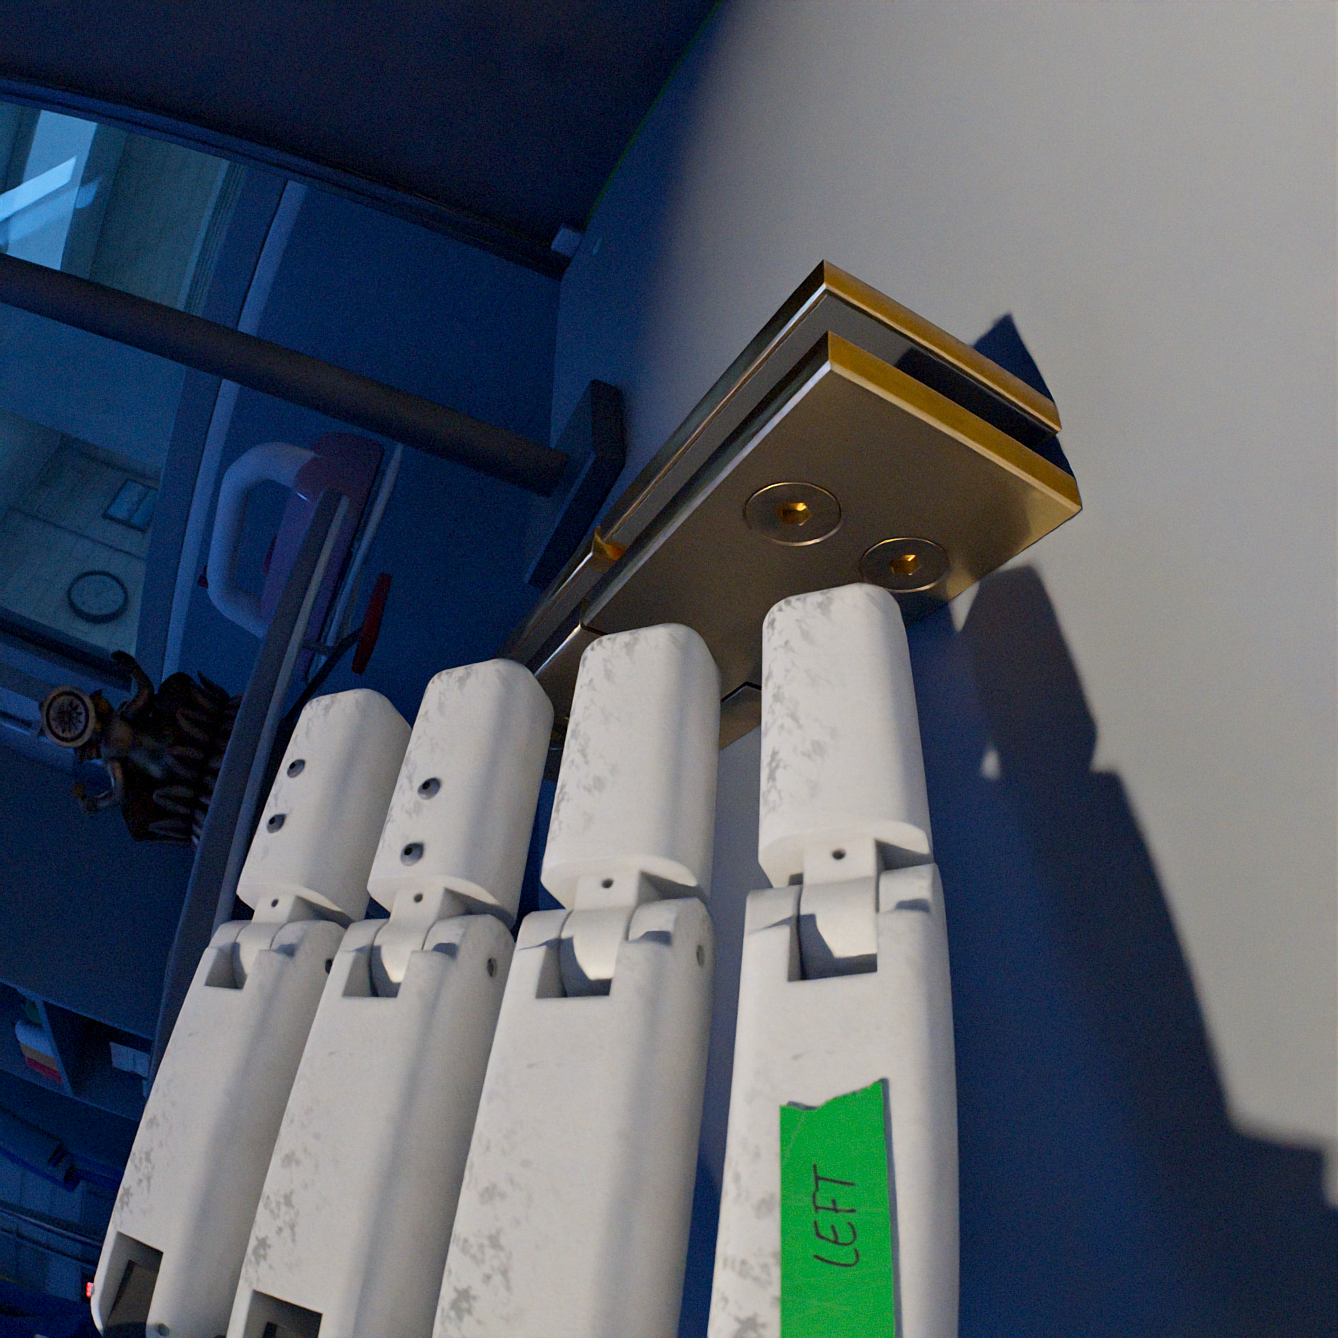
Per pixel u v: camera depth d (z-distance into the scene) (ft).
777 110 0.944
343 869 0.295
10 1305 1.563
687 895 0.258
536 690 0.327
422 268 2.763
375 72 1.697
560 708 0.530
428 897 0.266
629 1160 0.175
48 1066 3.982
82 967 3.450
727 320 0.831
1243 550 0.267
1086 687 0.319
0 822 3.653
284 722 2.057
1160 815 0.268
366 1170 0.185
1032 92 0.463
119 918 3.771
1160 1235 0.196
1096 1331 0.194
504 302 2.887
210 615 3.583
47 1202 5.348
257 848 0.296
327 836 0.295
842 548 0.382
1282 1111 0.182
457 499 3.375
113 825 4.113
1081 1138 0.242
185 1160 0.197
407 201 1.861
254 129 1.730
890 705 0.252
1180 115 0.336
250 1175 0.205
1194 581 0.284
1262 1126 0.186
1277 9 0.275
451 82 1.750
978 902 0.331
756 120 1.010
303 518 2.376
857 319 0.333
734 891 0.496
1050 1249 0.228
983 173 0.492
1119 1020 0.251
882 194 0.614
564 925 0.241
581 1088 0.191
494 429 1.023
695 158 1.236
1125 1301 0.192
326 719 0.335
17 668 3.707
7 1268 4.492
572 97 1.819
